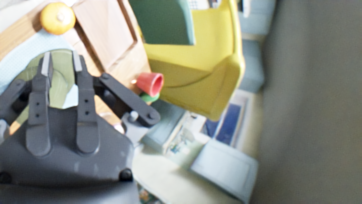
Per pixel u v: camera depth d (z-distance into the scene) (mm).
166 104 1032
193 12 766
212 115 335
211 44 452
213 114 325
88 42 384
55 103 265
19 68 326
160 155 855
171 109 950
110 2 400
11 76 320
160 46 849
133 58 479
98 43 396
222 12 440
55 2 291
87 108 69
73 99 393
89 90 82
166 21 532
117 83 90
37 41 336
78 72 111
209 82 369
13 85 97
